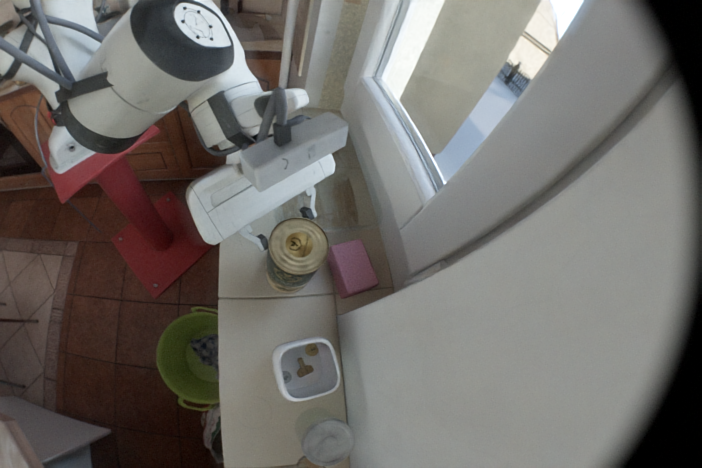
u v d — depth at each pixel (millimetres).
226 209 270
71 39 150
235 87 222
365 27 406
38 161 1040
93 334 938
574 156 95
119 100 154
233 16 888
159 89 153
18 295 931
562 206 65
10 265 1006
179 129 1049
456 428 105
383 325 236
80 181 502
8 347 759
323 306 390
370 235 468
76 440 505
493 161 180
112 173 670
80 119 167
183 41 134
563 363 52
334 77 581
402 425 166
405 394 175
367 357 264
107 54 128
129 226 1255
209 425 677
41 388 713
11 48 78
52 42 112
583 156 90
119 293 1072
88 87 140
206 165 1291
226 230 274
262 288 398
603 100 62
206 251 1236
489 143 182
